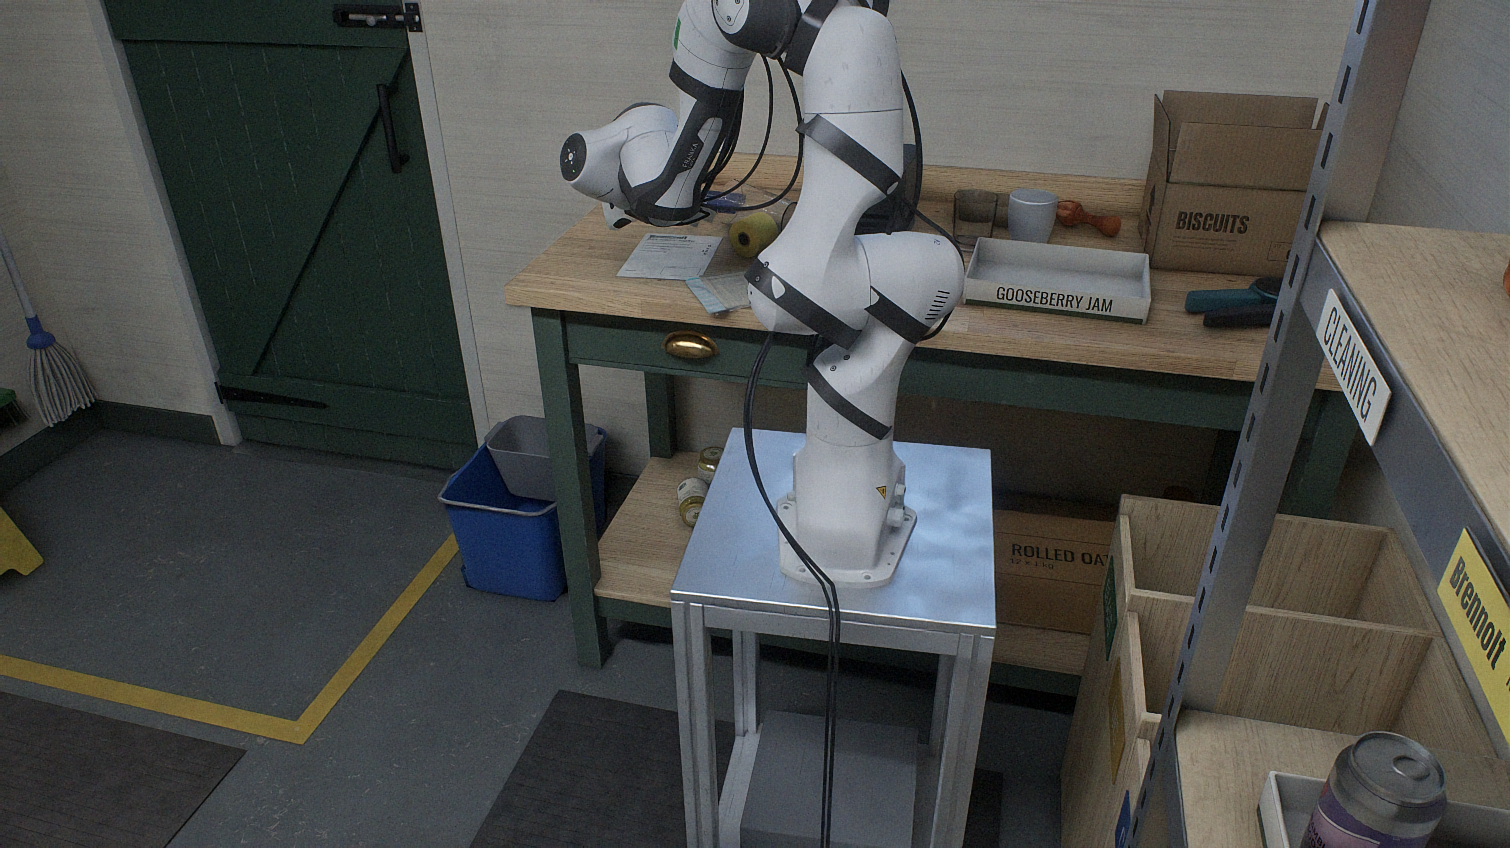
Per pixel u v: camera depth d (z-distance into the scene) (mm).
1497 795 761
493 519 2276
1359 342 498
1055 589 2073
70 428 2981
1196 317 1602
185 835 1846
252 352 2801
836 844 1539
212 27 2323
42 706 2114
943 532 1333
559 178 2297
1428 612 1361
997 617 2003
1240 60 1836
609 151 1456
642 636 2294
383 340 2690
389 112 2287
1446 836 725
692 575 1263
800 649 2049
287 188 2522
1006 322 1592
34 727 2061
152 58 2430
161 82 2458
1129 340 1535
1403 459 438
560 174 2292
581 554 2047
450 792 1929
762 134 2130
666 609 2086
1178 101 1818
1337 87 584
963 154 2047
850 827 1556
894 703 2114
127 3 2346
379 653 2252
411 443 2850
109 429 3091
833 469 1264
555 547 2324
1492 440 404
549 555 2319
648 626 2322
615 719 2075
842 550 1240
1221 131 1625
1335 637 1356
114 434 3065
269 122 2439
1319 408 1533
